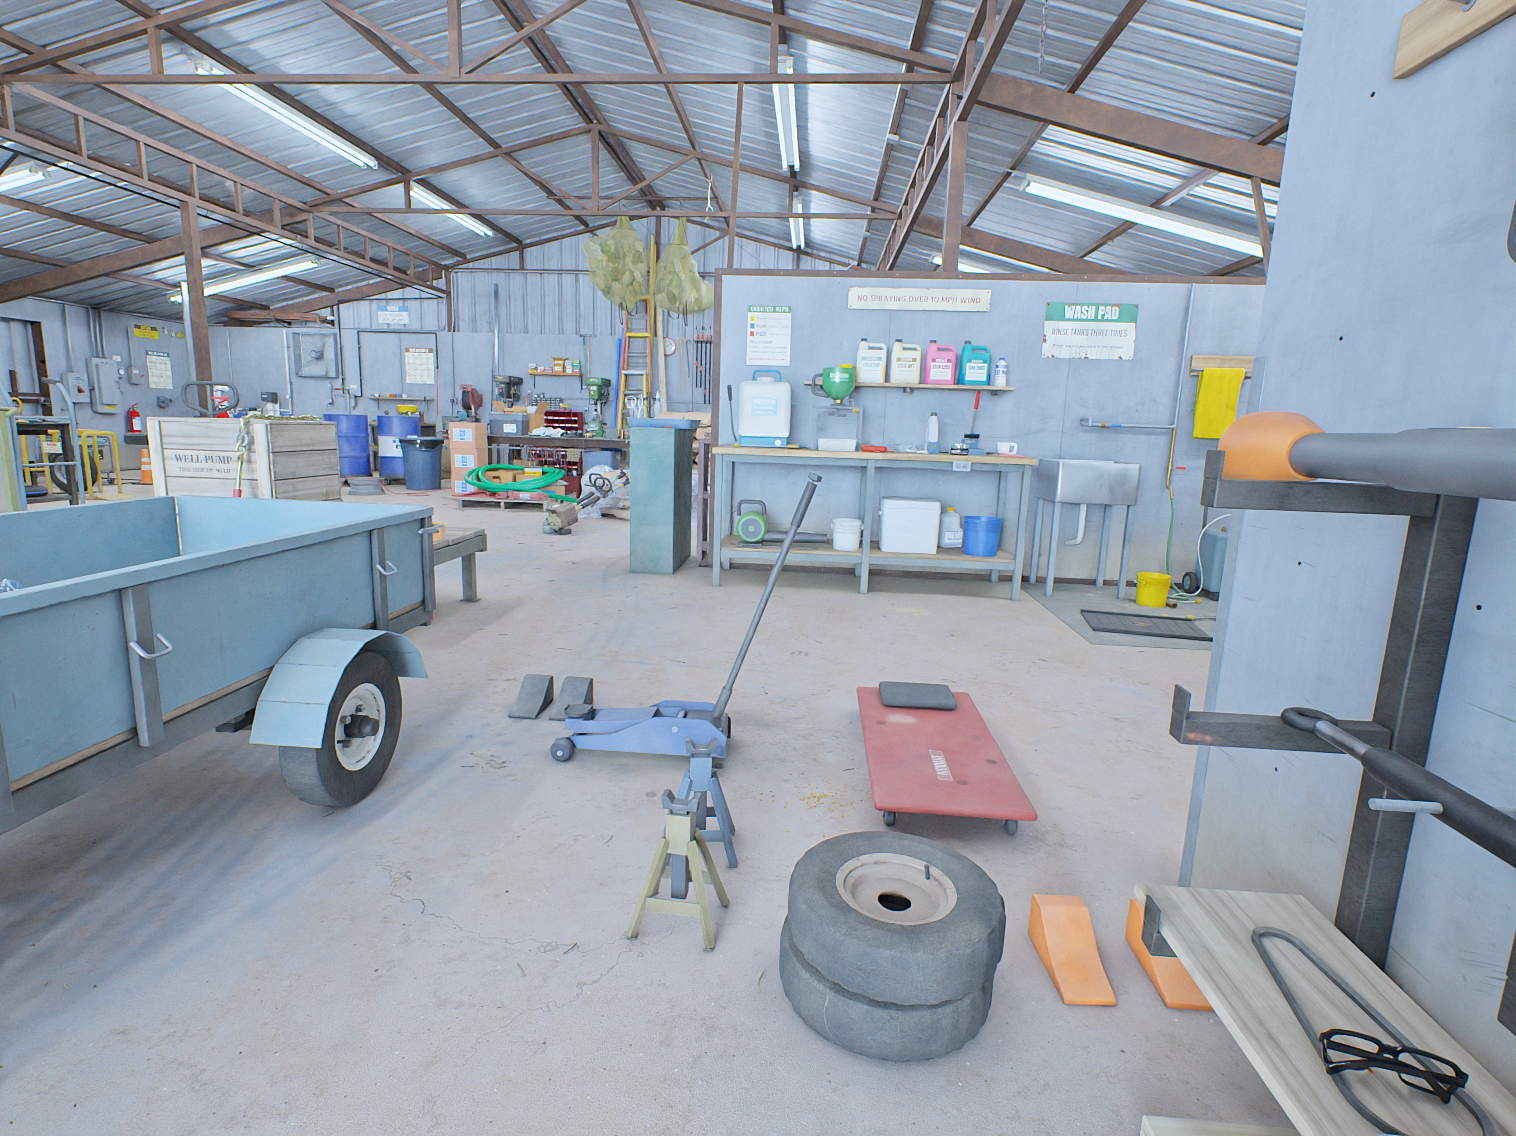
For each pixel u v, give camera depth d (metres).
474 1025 1.340
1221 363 5.085
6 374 10.484
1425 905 1.087
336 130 7.857
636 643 3.659
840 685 3.159
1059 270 8.796
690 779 1.848
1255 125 5.158
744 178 9.732
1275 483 1.049
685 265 10.732
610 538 6.847
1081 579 5.426
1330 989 1.044
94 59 6.162
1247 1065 1.308
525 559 5.712
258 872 1.761
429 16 6.495
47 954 1.478
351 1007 1.371
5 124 5.898
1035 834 2.037
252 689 1.837
